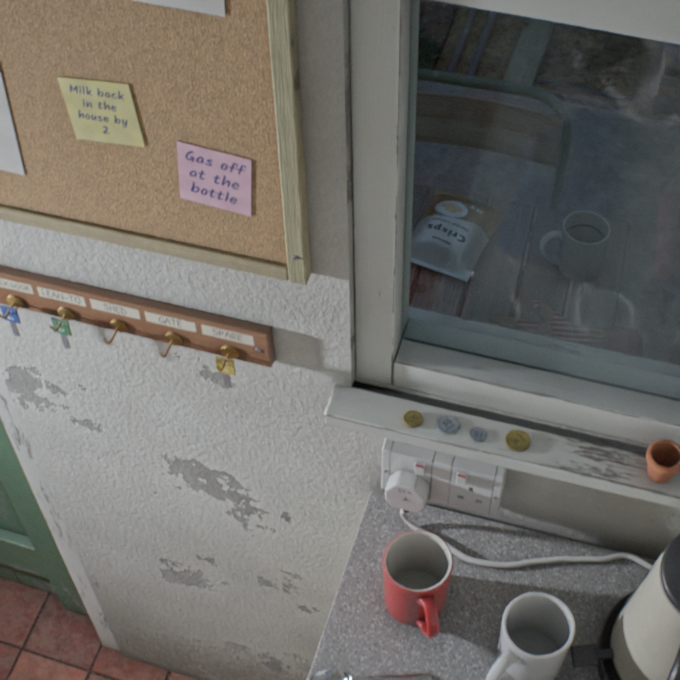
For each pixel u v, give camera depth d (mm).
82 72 1032
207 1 925
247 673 2113
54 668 2242
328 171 1053
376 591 1348
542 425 1264
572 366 1259
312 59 957
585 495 1328
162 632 2083
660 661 1155
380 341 1248
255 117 1012
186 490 1619
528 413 1266
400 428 1266
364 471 1434
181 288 1258
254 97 994
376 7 915
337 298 1190
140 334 1324
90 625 2303
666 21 842
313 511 1553
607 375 1250
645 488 1209
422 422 1270
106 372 1441
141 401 1469
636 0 836
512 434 1254
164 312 1277
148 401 1463
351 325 1227
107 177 1134
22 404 1575
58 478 1719
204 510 1649
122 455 1597
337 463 1439
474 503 1346
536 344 1337
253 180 1075
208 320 1266
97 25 982
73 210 1191
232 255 1163
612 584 1345
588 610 1324
